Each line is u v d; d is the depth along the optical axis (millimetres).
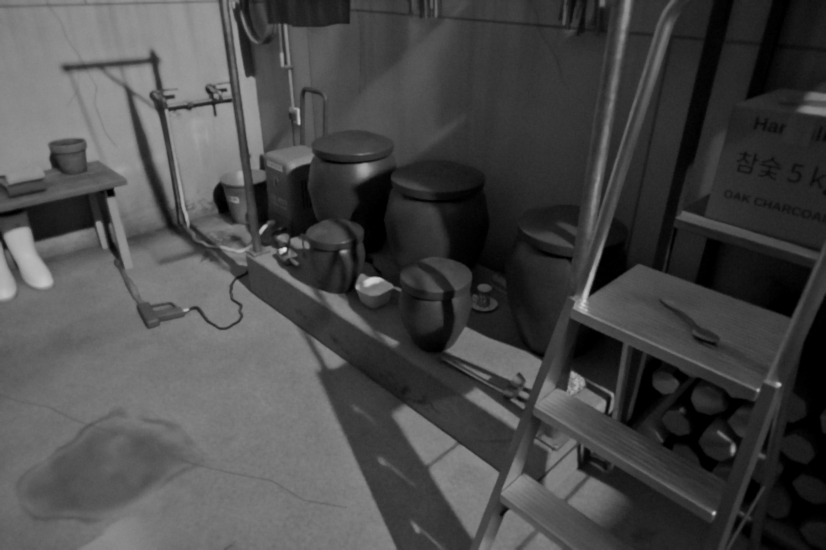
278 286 2335
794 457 1327
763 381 820
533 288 1662
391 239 2068
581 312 983
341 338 2089
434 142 2375
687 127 1234
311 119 2976
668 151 1682
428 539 1460
